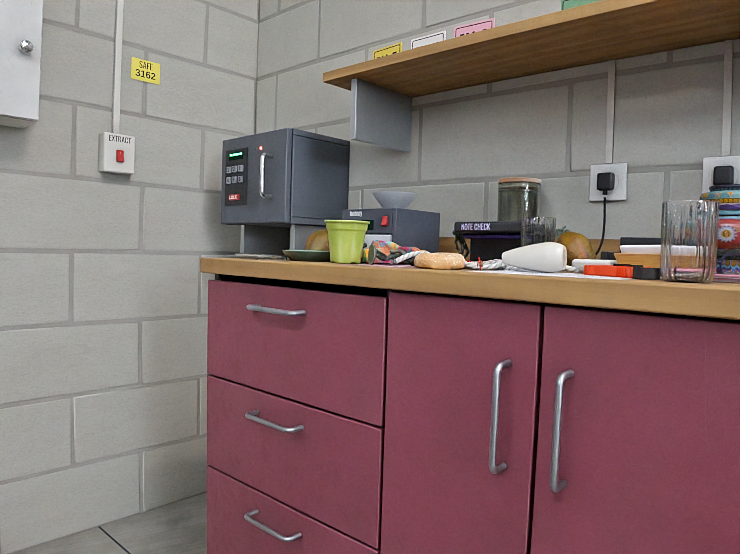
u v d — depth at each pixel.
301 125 1.987
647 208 1.223
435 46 1.267
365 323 0.978
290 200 1.659
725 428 0.612
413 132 1.656
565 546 0.739
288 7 2.027
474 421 0.833
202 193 2.017
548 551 0.756
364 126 1.506
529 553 0.789
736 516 0.603
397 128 1.607
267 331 1.162
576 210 1.332
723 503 0.612
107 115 1.747
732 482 0.607
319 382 1.059
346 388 1.011
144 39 1.819
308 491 1.086
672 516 0.649
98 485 1.786
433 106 1.607
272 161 1.679
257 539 1.201
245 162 1.763
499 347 0.804
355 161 1.815
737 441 0.603
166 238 1.923
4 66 1.392
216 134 2.046
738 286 0.625
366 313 0.976
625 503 0.687
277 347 1.141
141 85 1.823
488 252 1.333
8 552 1.588
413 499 0.913
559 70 1.352
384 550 0.957
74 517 1.731
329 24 1.884
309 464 1.082
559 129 1.357
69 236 1.685
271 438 1.160
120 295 1.814
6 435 1.578
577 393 0.728
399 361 0.928
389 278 0.920
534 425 0.772
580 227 1.326
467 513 0.843
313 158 1.710
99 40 1.712
